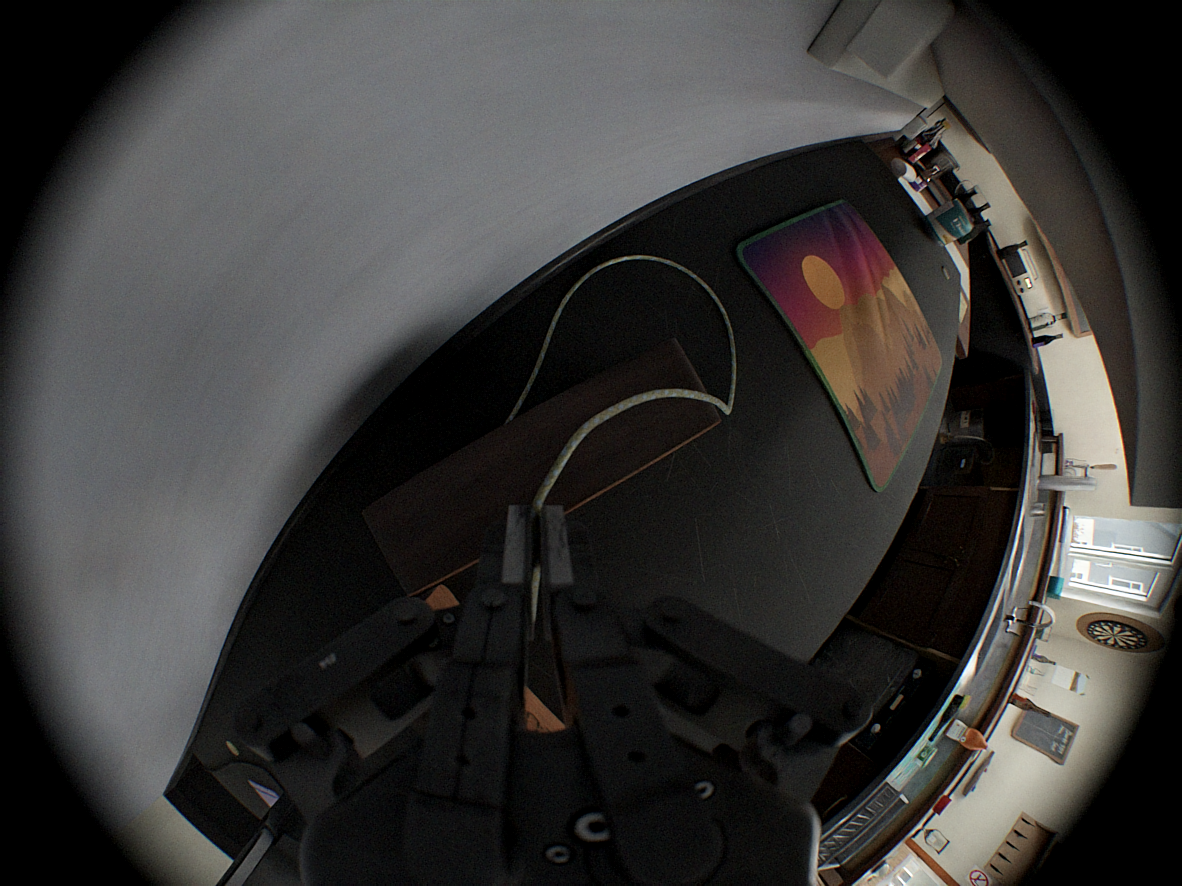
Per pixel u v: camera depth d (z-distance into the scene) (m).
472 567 0.195
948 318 0.273
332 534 0.185
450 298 0.153
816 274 0.228
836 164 0.257
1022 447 0.642
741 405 0.217
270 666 0.168
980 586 0.625
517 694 0.056
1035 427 0.619
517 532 0.097
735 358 0.213
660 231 0.215
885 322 0.239
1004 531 0.614
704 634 0.065
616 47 0.051
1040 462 0.659
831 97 0.119
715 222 0.221
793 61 0.067
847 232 0.240
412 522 0.126
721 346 0.217
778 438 0.219
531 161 0.101
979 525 0.797
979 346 1.047
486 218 0.118
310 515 0.183
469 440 0.197
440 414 0.196
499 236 0.137
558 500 0.132
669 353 0.139
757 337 0.220
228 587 0.131
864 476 0.230
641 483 0.208
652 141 0.129
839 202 0.243
